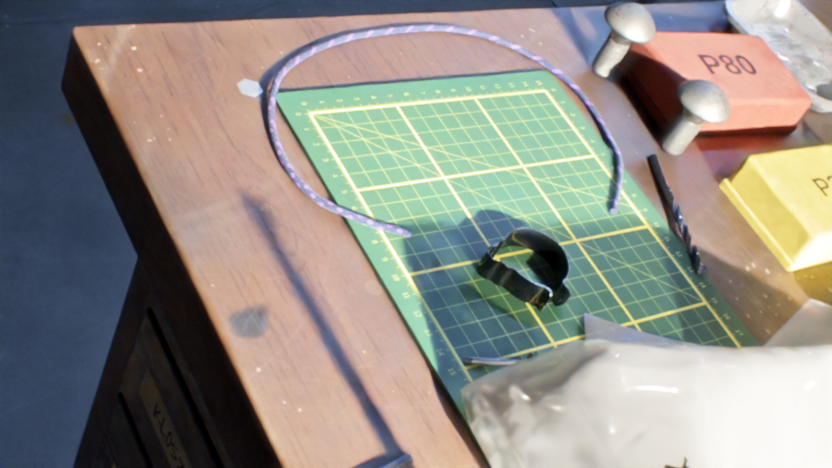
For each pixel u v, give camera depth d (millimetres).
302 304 462
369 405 440
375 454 426
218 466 540
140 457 621
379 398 444
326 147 527
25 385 1387
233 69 545
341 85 567
